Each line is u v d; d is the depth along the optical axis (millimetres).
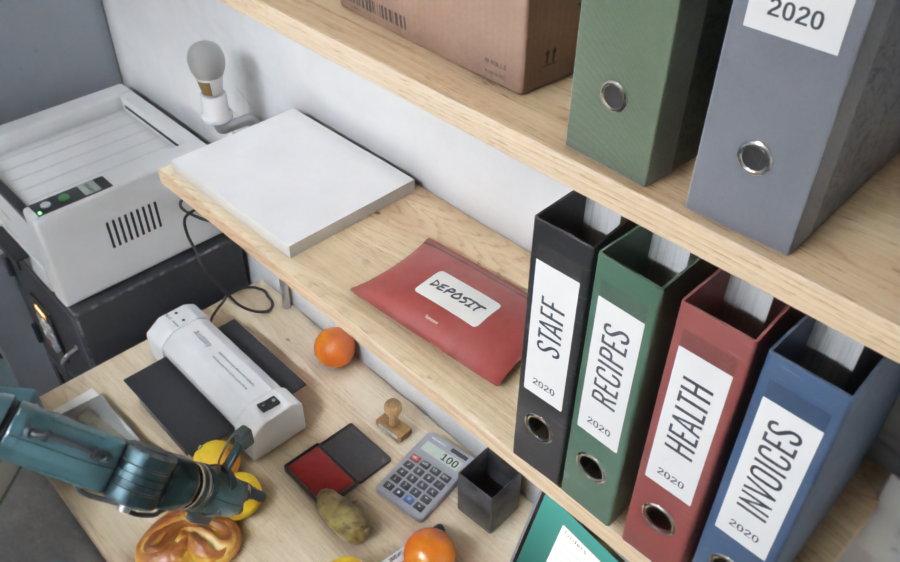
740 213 520
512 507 1348
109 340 1653
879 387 591
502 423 869
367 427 1495
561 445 773
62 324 1712
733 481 621
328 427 1495
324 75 1258
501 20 638
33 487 2270
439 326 948
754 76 470
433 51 719
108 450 938
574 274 648
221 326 1635
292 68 1317
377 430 1490
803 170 476
